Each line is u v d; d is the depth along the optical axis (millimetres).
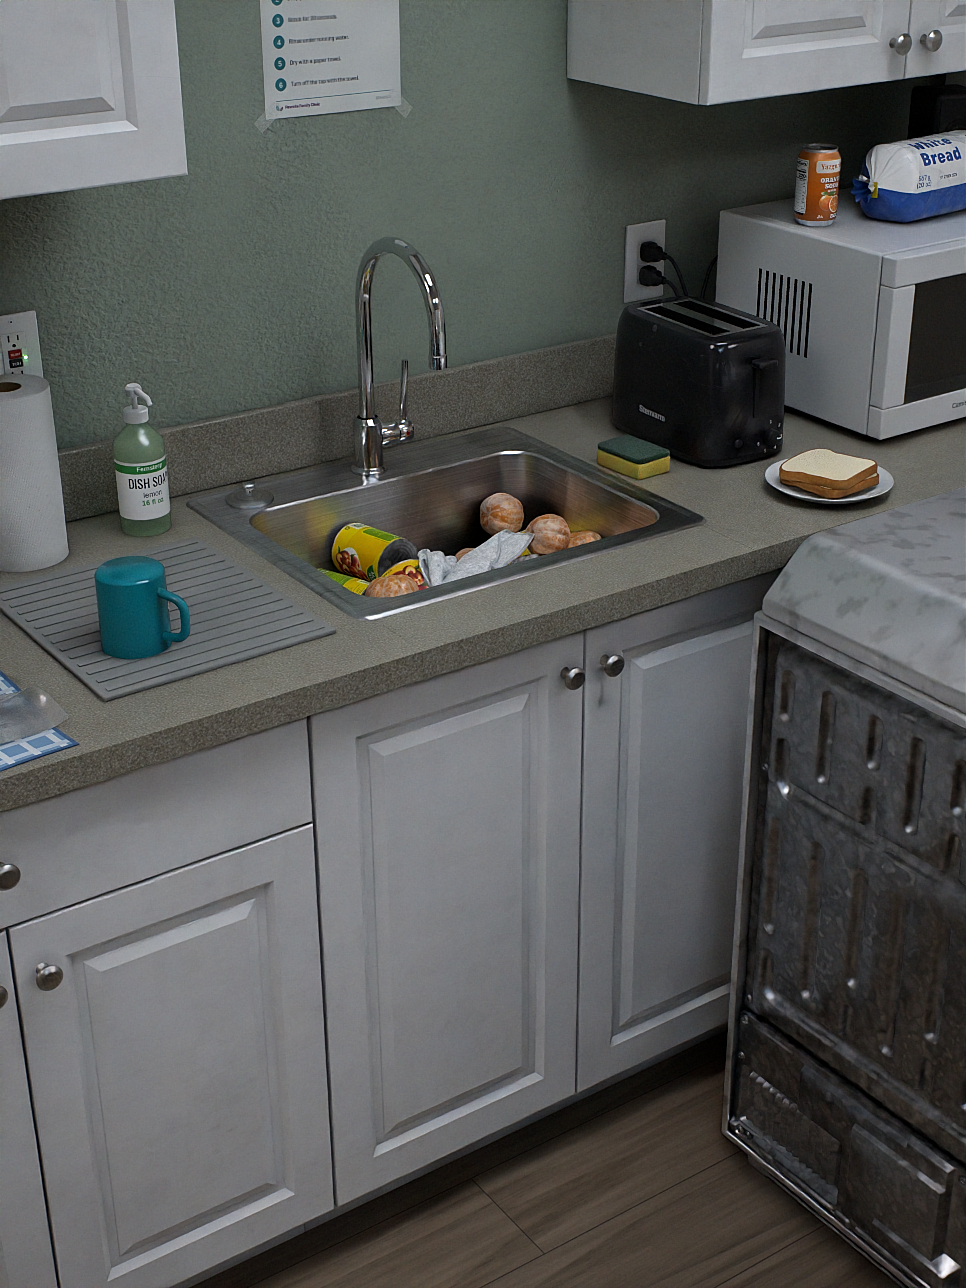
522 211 2754
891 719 2140
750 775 2379
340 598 2242
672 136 2868
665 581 2305
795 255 2767
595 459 2694
